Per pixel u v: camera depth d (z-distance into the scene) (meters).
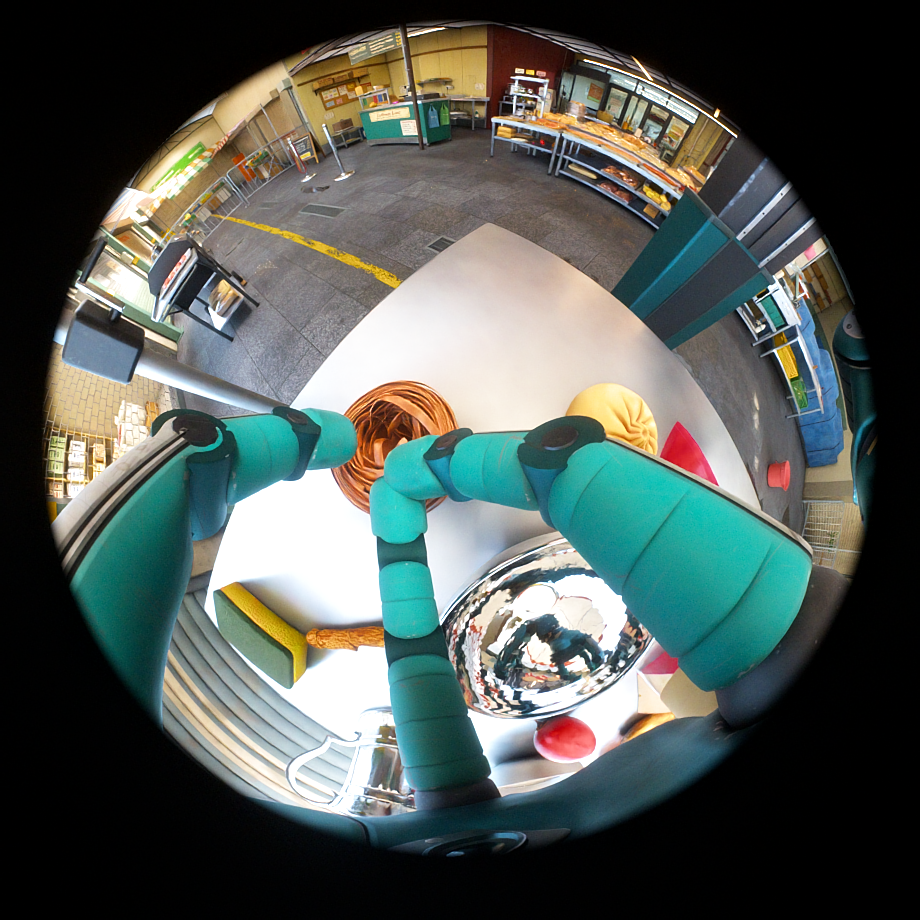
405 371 0.141
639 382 0.136
